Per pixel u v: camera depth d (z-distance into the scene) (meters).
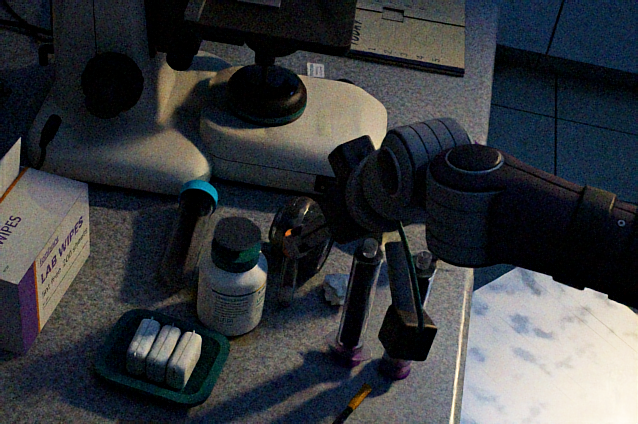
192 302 0.846
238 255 0.783
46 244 0.766
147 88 0.936
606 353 1.015
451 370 0.826
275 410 0.774
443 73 1.155
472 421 0.930
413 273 0.565
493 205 0.463
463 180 0.466
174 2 0.884
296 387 0.793
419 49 1.175
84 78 0.892
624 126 2.763
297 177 0.943
